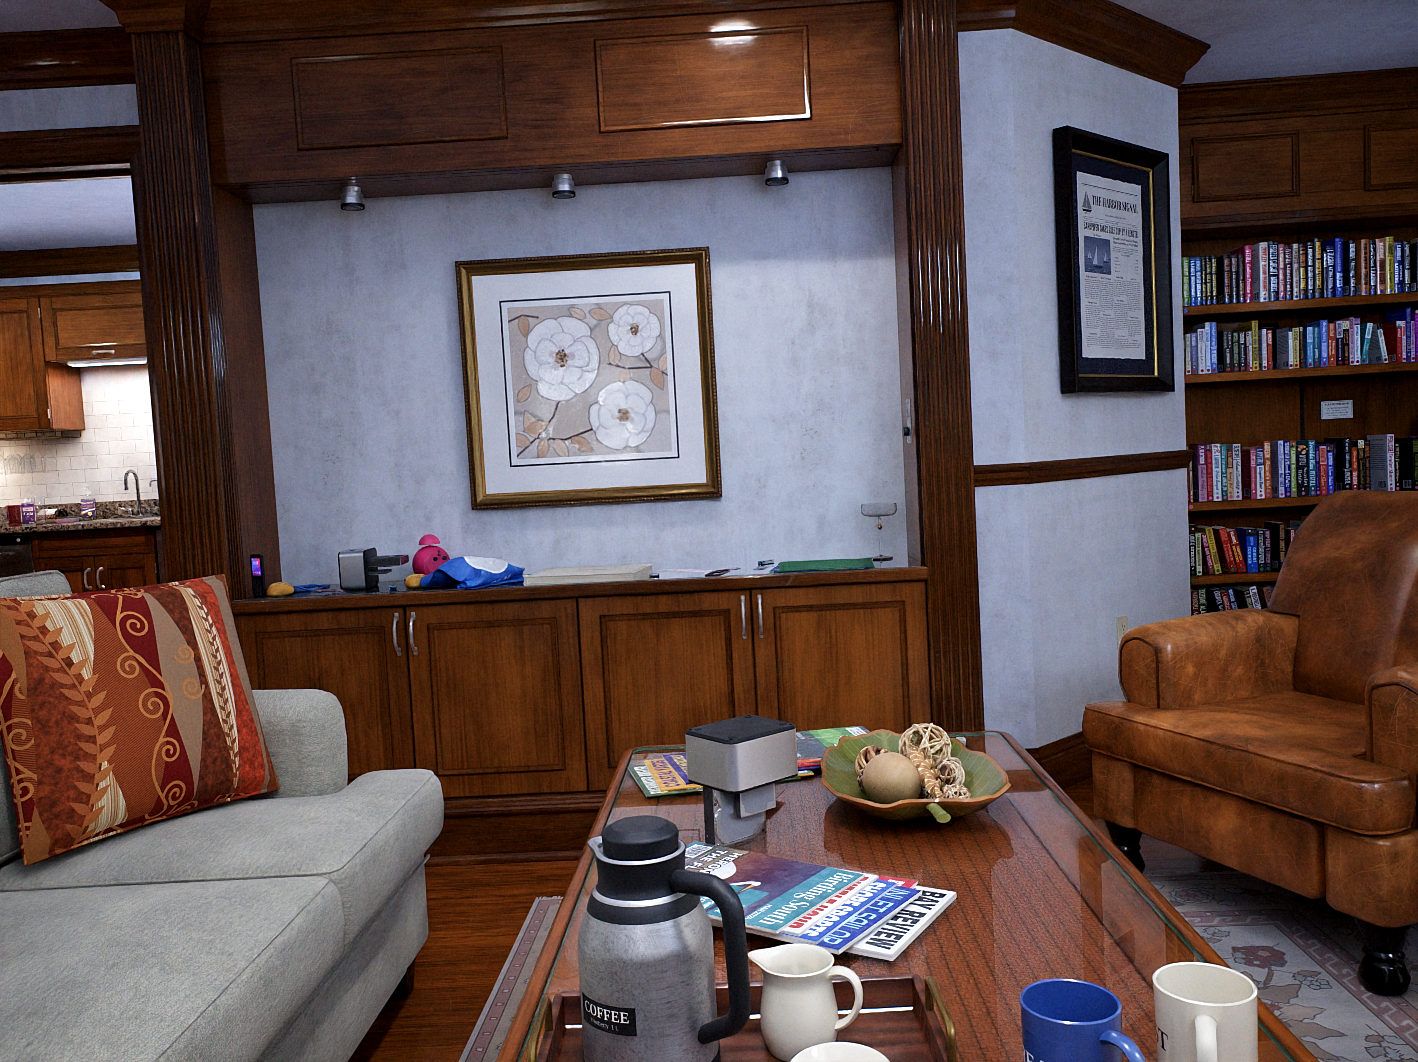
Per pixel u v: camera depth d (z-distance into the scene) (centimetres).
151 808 208.4
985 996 124.7
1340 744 241.9
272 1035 160.4
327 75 328.9
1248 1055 98.9
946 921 144.5
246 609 326.6
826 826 182.9
